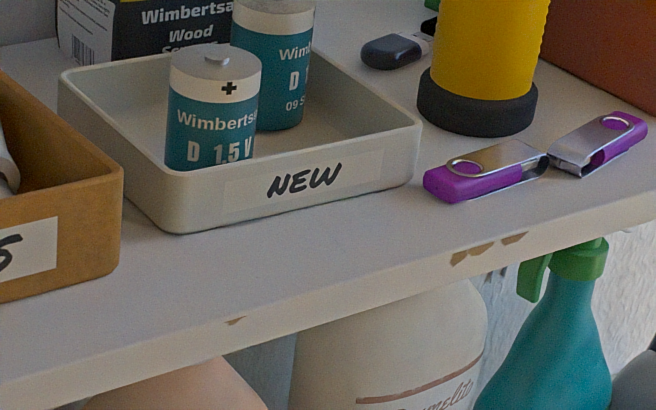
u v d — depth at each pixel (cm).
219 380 80.0
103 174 57.3
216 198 61.2
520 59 69.9
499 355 111.9
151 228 61.8
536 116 73.9
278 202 63.1
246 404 81.9
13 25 74.9
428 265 62.3
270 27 66.2
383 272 60.9
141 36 70.2
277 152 67.6
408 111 66.3
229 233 62.0
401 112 66.4
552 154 69.0
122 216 62.3
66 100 65.7
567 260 93.3
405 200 65.7
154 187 60.9
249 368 97.0
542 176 68.8
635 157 71.3
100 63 71.4
